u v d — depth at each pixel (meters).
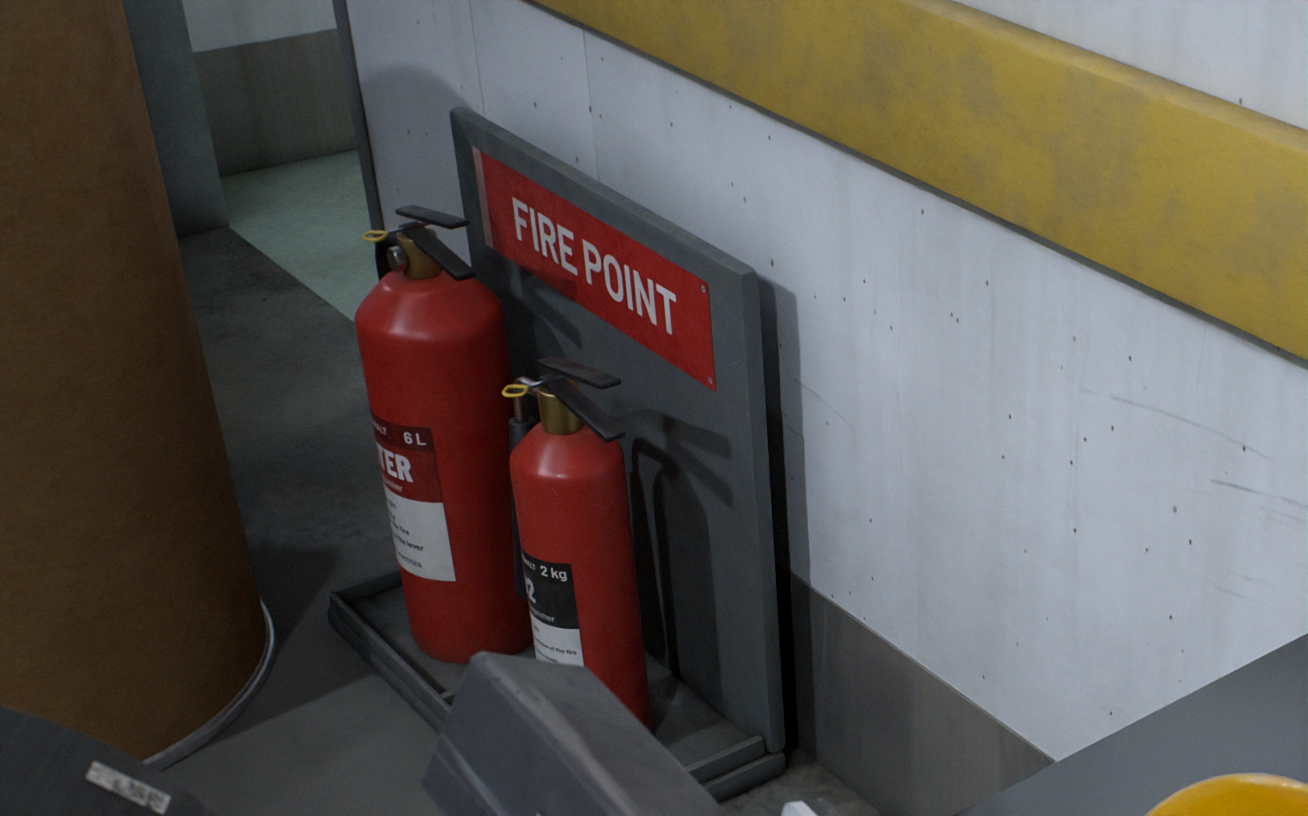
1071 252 1.598
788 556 2.148
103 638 2.099
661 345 2.062
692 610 2.230
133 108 2.002
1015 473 1.765
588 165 2.189
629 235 2.033
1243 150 1.354
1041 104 1.500
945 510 1.875
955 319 1.754
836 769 2.230
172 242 2.112
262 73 3.730
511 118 2.296
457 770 0.358
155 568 2.127
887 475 1.933
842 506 2.021
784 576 2.165
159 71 3.366
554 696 0.356
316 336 3.178
